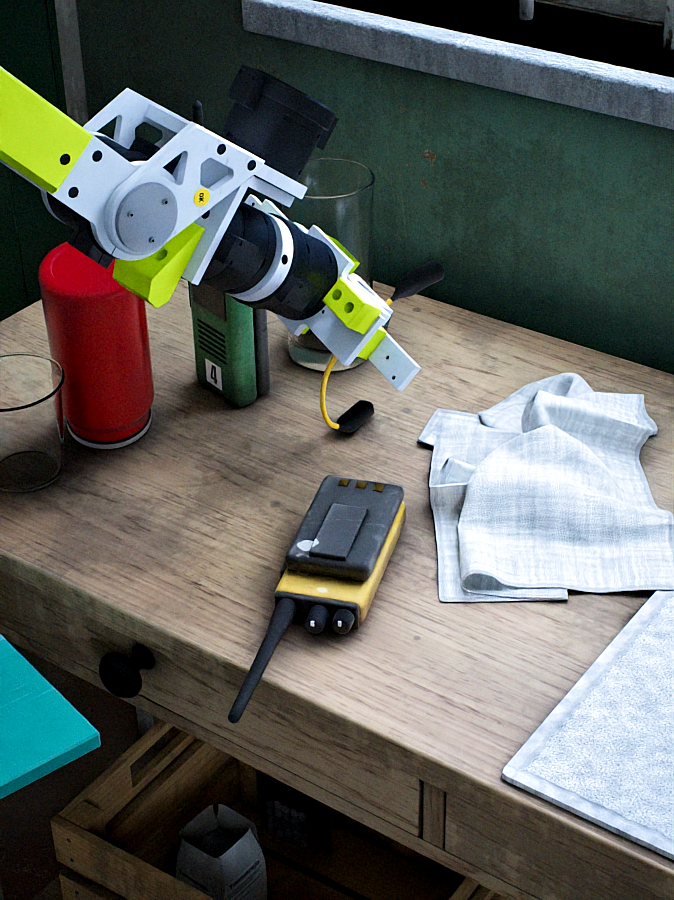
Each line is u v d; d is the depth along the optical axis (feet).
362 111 4.485
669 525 3.519
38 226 6.486
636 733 3.008
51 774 6.546
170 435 3.913
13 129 2.797
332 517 3.412
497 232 4.403
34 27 5.968
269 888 5.134
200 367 4.066
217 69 4.731
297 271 3.407
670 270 4.133
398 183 4.528
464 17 4.273
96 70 5.031
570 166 4.167
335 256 3.546
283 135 3.224
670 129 3.947
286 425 3.942
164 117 3.184
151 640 3.344
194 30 4.714
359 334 3.469
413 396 4.044
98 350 3.633
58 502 3.686
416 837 3.340
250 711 3.471
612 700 3.084
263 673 3.186
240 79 3.219
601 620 3.304
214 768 5.223
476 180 4.364
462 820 3.213
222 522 3.611
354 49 4.304
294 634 3.284
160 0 4.738
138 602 3.378
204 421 3.963
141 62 4.900
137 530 3.591
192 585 3.423
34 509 3.665
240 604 3.367
